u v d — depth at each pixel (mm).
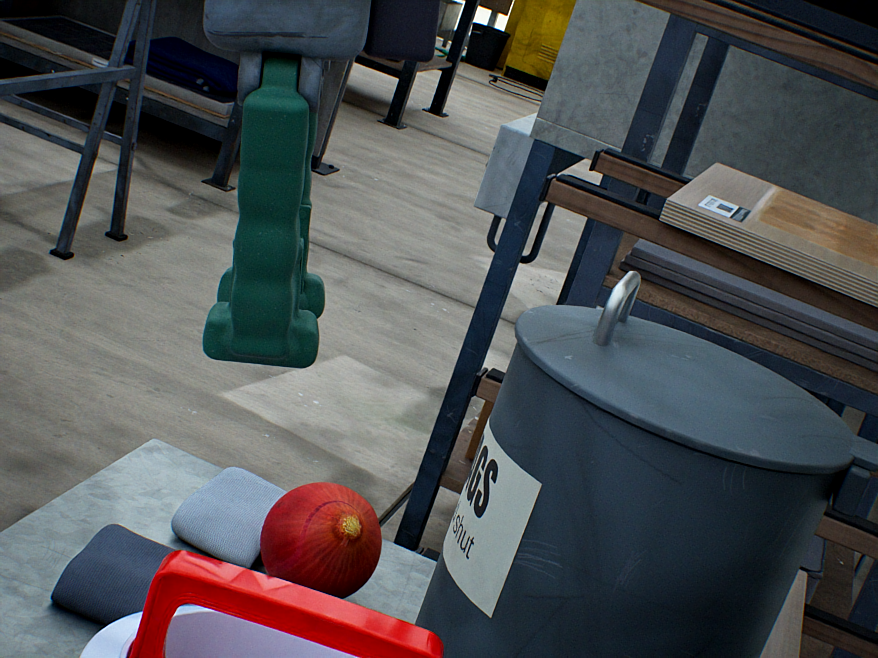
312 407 3701
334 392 3843
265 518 909
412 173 6564
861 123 2737
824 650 2055
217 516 939
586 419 778
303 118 453
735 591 793
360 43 451
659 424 757
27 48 5421
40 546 874
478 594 826
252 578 565
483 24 10617
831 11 1874
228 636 627
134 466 1013
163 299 4072
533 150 2905
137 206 4797
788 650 1326
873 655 1458
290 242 472
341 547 874
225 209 5091
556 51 10318
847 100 2736
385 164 6559
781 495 779
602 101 2852
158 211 4819
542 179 2912
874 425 2842
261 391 3690
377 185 6138
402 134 7319
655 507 770
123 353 3627
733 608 798
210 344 496
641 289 1952
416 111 8045
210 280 4348
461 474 3129
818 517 819
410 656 567
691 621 791
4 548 858
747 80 2775
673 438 756
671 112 2823
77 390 3340
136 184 5028
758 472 767
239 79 454
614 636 790
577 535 785
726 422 777
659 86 1889
